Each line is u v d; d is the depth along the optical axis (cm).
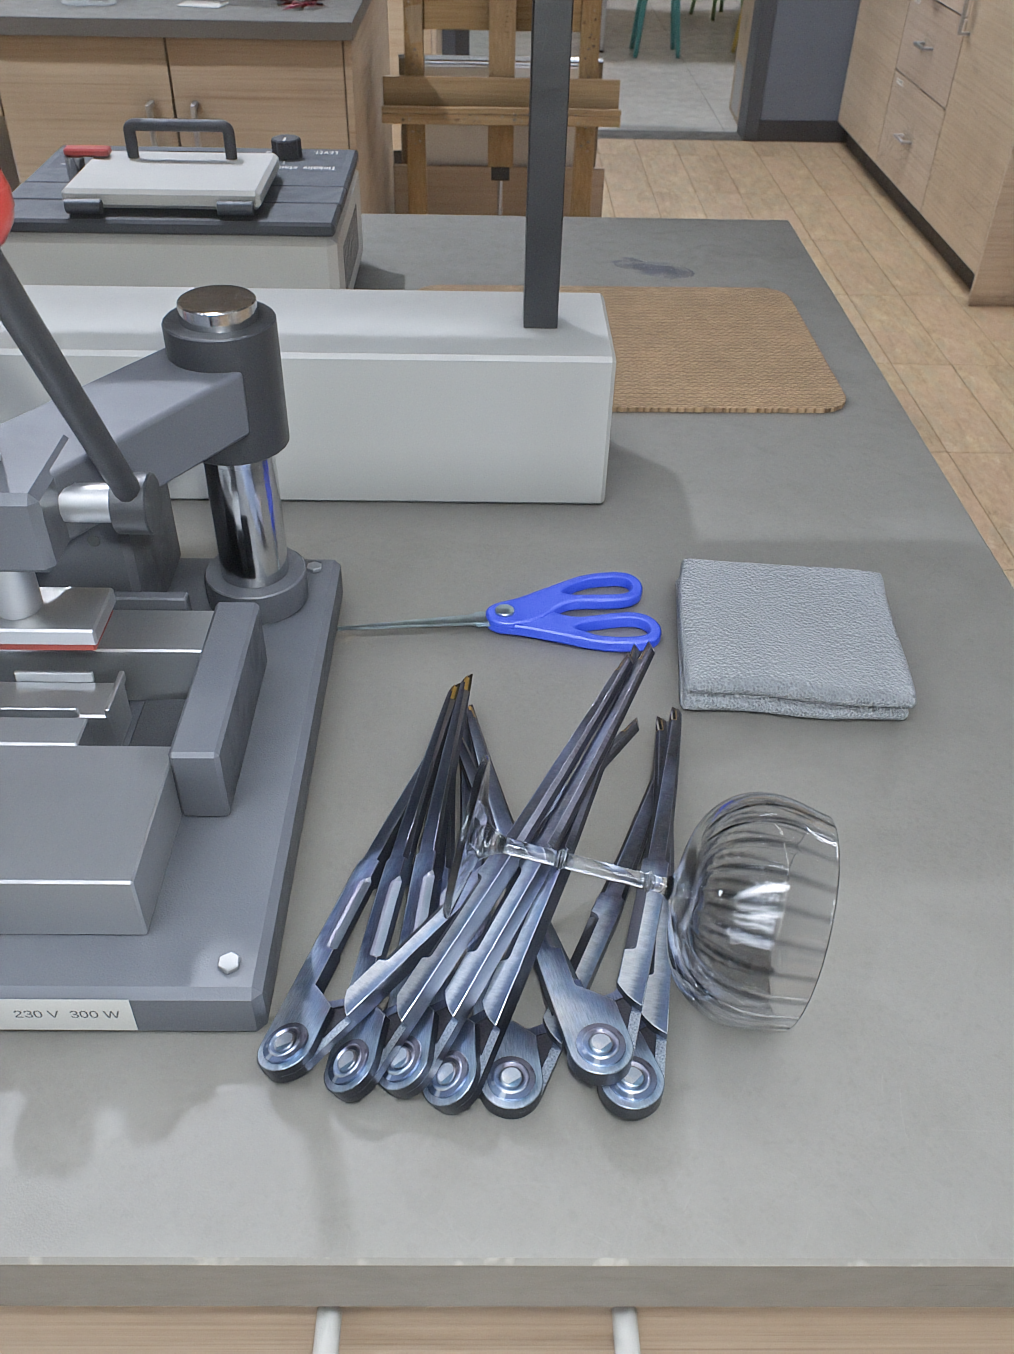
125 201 98.4
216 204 98.6
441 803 57.3
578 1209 43.9
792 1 461.7
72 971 48.4
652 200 429.1
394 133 438.6
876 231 406.0
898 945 53.8
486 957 48.5
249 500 63.2
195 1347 52.1
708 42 655.9
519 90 259.9
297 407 79.0
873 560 79.2
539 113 71.6
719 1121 46.8
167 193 98.1
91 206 97.5
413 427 80.0
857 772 62.8
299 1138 45.9
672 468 88.7
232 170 102.6
